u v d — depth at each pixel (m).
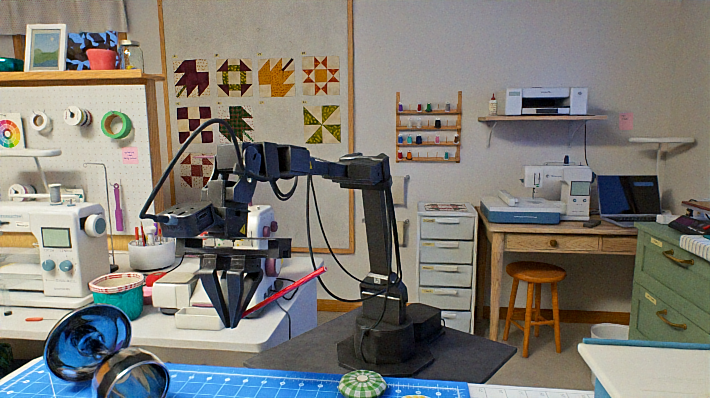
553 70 2.802
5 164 1.962
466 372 0.954
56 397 0.591
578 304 3.007
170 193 3.213
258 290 1.266
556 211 2.380
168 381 0.559
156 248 1.679
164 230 0.501
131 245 1.738
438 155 2.969
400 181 2.968
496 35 2.811
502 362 0.997
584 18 2.735
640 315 1.935
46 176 1.946
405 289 0.981
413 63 2.899
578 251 2.357
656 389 0.442
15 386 0.617
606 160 2.845
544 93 2.513
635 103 2.773
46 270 1.339
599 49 2.751
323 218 3.106
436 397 0.587
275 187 0.642
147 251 1.668
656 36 2.701
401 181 2.967
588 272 2.966
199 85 3.067
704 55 2.437
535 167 2.502
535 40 2.788
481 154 2.934
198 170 3.163
